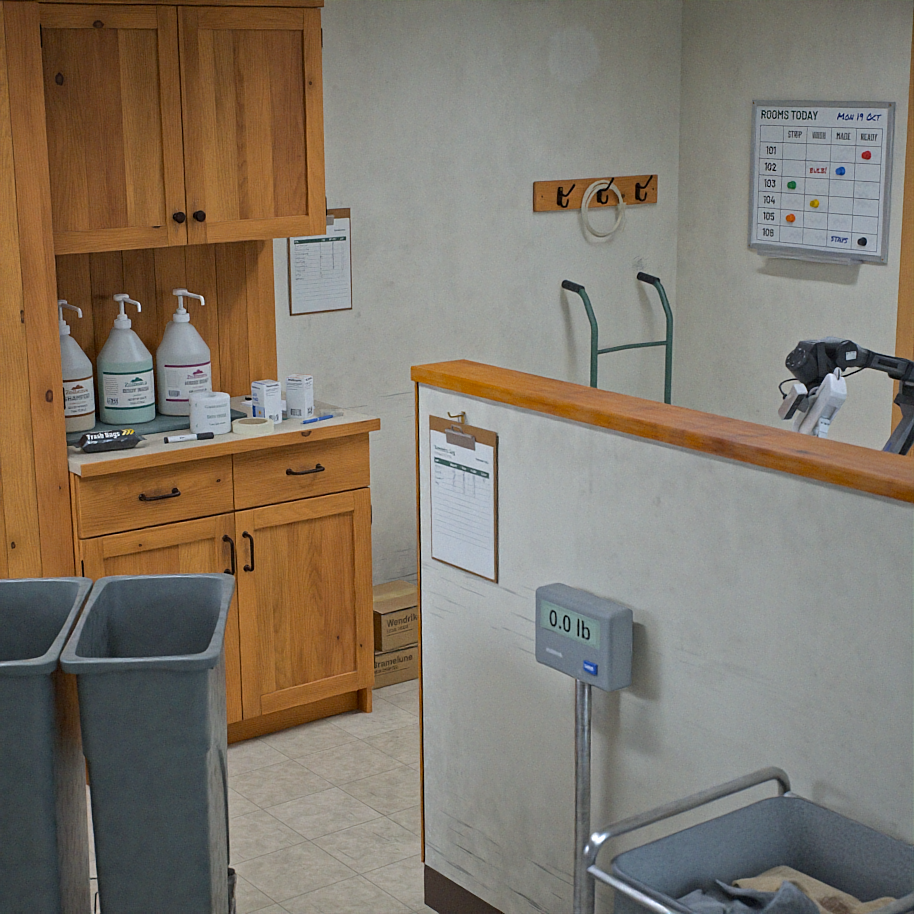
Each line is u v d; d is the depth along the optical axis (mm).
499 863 3597
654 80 5885
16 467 4202
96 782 2984
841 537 2689
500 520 3414
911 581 2588
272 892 3917
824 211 5510
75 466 4258
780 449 2776
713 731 2997
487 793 3595
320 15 4670
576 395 3242
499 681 3499
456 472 3499
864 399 5503
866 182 5354
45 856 3016
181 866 3033
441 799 3743
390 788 4476
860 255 5410
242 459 4548
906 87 5189
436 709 3706
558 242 5756
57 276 4668
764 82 5648
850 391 5545
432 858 3809
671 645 3053
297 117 4696
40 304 4161
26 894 3025
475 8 5370
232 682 4660
